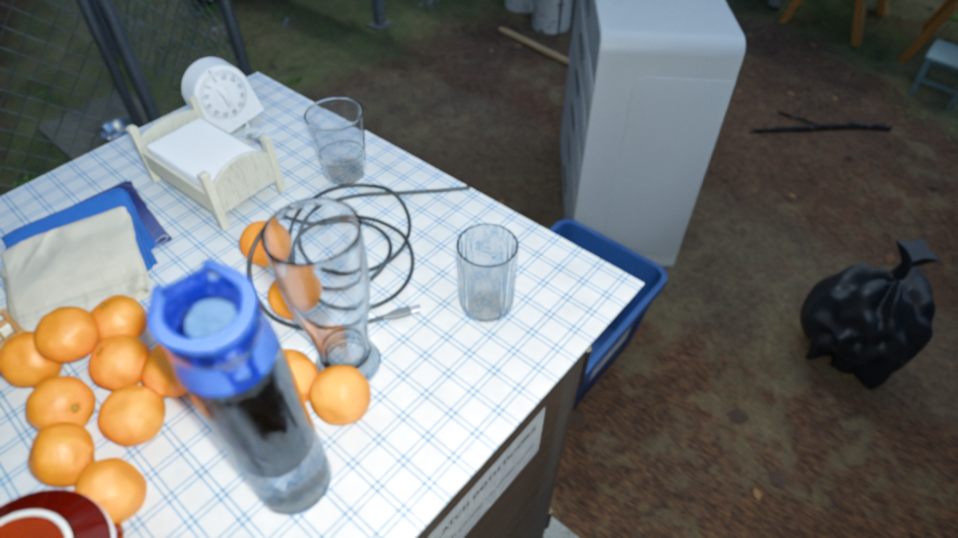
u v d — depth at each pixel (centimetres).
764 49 332.3
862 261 219.4
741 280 213.1
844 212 238.1
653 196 188.4
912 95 299.2
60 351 58.2
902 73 315.8
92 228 75.7
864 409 177.2
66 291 70.1
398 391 62.7
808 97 297.7
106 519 46.6
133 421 55.3
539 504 114.3
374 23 351.1
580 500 159.4
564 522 155.4
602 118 169.7
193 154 80.7
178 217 81.4
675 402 179.5
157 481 55.9
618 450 169.1
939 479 161.7
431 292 72.0
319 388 56.9
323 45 335.2
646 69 157.8
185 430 59.6
